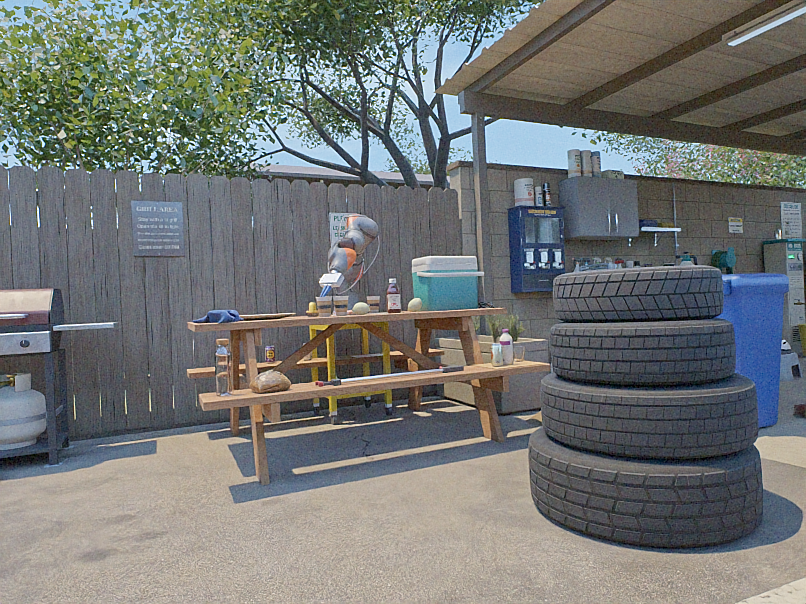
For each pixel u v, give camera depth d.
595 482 1.740
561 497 1.841
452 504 2.129
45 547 1.897
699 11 3.709
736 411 1.701
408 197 4.539
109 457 3.071
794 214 6.780
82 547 1.884
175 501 2.303
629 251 5.595
